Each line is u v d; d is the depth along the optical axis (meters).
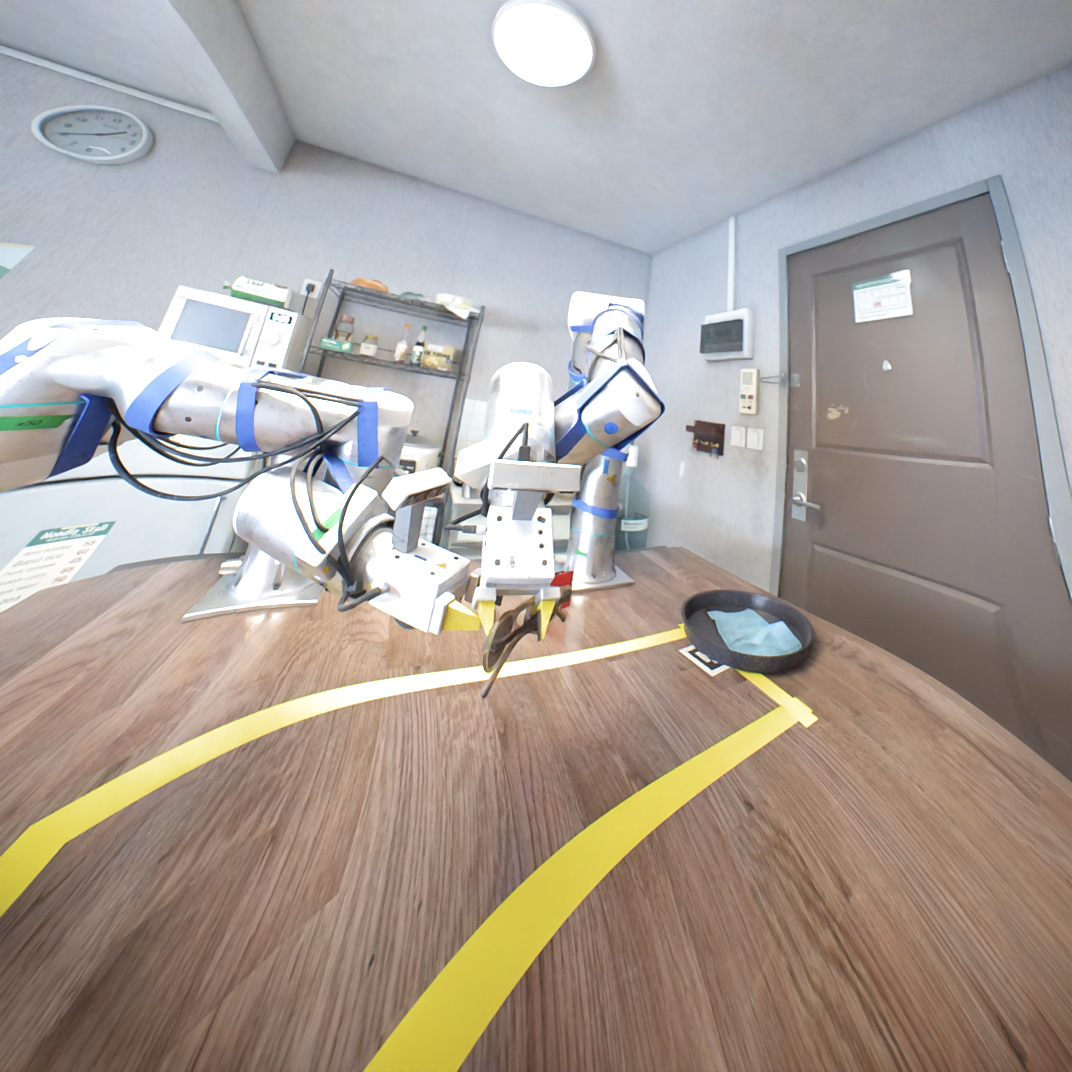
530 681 0.503
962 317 1.018
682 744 0.416
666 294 2.498
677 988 0.265
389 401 0.496
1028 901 0.344
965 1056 0.278
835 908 0.306
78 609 0.504
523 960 0.265
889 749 0.428
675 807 0.345
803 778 0.385
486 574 0.322
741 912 0.294
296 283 1.641
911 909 0.317
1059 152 0.860
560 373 2.239
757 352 1.709
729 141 1.506
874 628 0.940
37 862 0.313
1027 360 0.832
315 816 0.316
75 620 0.488
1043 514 0.723
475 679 0.487
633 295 2.636
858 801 0.372
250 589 0.542
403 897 0.282
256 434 0.401
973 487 0.864
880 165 1.390
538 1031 0.249
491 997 0.255
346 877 0.289
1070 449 0.715
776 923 0.293
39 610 0.506
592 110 1.430
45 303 1.161
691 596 0.792
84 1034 0.259
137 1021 0.259
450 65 1.259
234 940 0.273
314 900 0.282
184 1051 0.250
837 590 1.077
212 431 0.381
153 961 0.272
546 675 0.523
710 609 0.792
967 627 0.771
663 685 0.527
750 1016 0.263
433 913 0.277
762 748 0.417
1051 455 0.735
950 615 0.805
